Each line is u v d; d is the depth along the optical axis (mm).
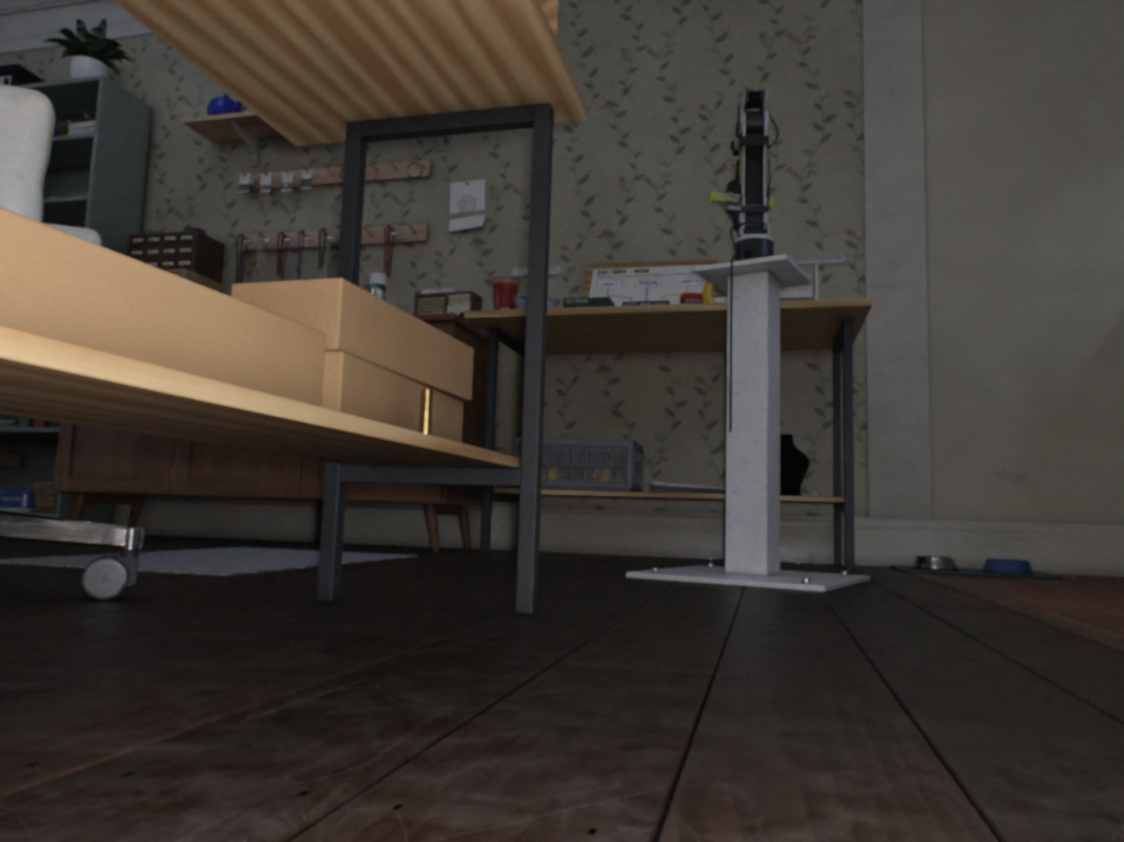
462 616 1083
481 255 3242
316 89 1192
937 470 2747
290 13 1010
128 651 757
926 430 2764
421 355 989
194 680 640
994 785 442
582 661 777
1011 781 450
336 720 532
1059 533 2622
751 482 1918
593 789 415
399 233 3322
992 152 2824
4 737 472
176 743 470
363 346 858
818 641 957
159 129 3699
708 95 3094
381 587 1454
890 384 2809
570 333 2740
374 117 1272
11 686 602
